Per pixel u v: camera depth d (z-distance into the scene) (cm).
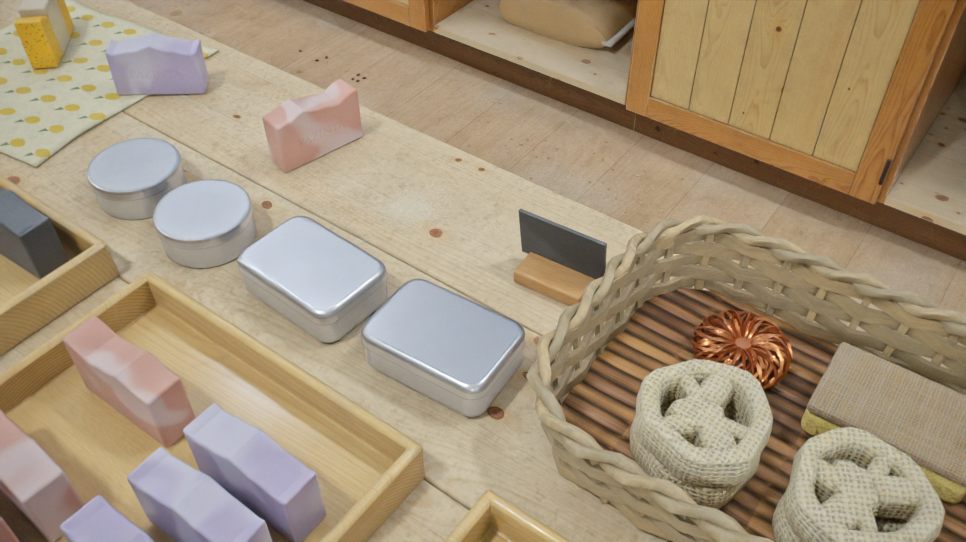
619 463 50.5
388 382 63.1
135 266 71.8
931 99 172.7
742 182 203.4
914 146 185.7
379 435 56.4
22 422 59.7
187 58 86.7
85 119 86.1
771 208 196.7
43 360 60.9
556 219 75.9
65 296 67.4
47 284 65.6
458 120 221.3
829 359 63.8
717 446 52.0
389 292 69.6
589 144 214.0
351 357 64.8
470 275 71.0
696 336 62.9
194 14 260.4
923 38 156.4
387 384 63.0
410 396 62.2
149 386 55.5
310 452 58.0
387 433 55.8
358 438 58.7
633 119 215.9
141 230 74.9
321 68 238.9
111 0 104.3
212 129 85.5
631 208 196.8
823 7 164.7
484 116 222.6
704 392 54.9
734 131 191.8
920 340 60.7
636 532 54.7
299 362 64.5
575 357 60.4
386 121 86.4
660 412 53.9
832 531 47.9
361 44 248.0
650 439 53.5
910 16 156.2
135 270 71.4
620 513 55.6
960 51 180.9
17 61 94.0
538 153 211.4
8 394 59.7
